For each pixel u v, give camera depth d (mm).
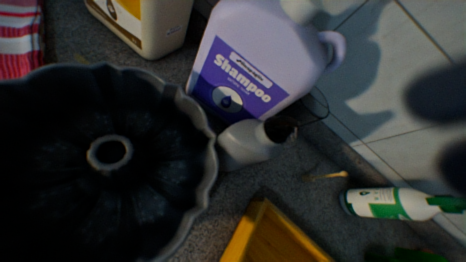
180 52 404
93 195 219
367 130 403
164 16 279
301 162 440
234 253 244
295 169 419
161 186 263
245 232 260
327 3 277
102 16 317
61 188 210
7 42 246
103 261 170
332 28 297
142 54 338
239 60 230
